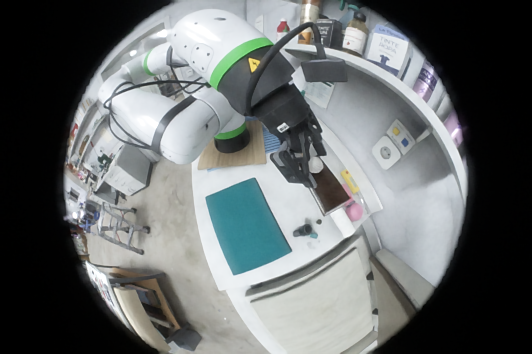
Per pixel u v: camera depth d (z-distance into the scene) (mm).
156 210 1138
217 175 387
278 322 153
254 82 64
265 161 401
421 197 110
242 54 63
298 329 130
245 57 67
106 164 591
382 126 203
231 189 353
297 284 237
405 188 171
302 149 158
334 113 374
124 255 629
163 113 134
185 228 1080
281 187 370
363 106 236
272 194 359
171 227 1062
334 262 261
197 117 180
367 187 323
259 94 96
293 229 309
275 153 144
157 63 99
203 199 345
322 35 100
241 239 286
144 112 111
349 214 301
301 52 256
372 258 155
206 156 412
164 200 1218
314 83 375
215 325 489
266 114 126
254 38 53
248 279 239
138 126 116
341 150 406
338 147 416
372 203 309
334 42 102
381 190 273
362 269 215
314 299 190
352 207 298
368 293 156
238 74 80
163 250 902
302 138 152
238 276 242
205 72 80
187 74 731
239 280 236
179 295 638
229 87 95
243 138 404
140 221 1017
